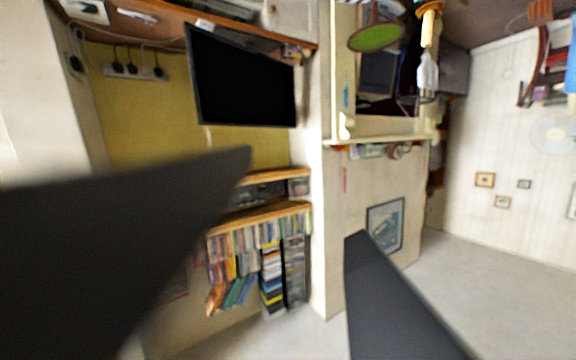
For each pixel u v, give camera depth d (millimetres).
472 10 1791
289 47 1166
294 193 1518
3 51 706
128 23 914
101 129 1104
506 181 2524
